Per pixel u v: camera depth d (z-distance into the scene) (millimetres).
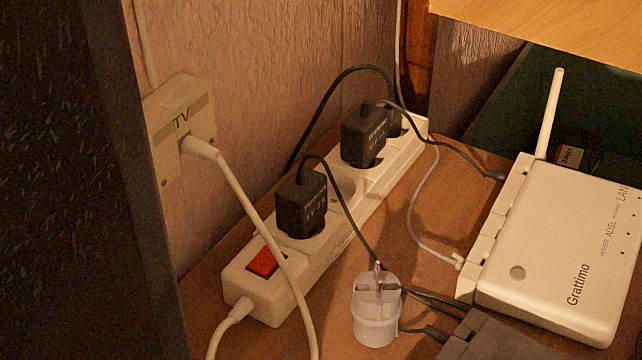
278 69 736
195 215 701
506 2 743
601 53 721
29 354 219
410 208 734
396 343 626
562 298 616
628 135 1547
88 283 233
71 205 214
